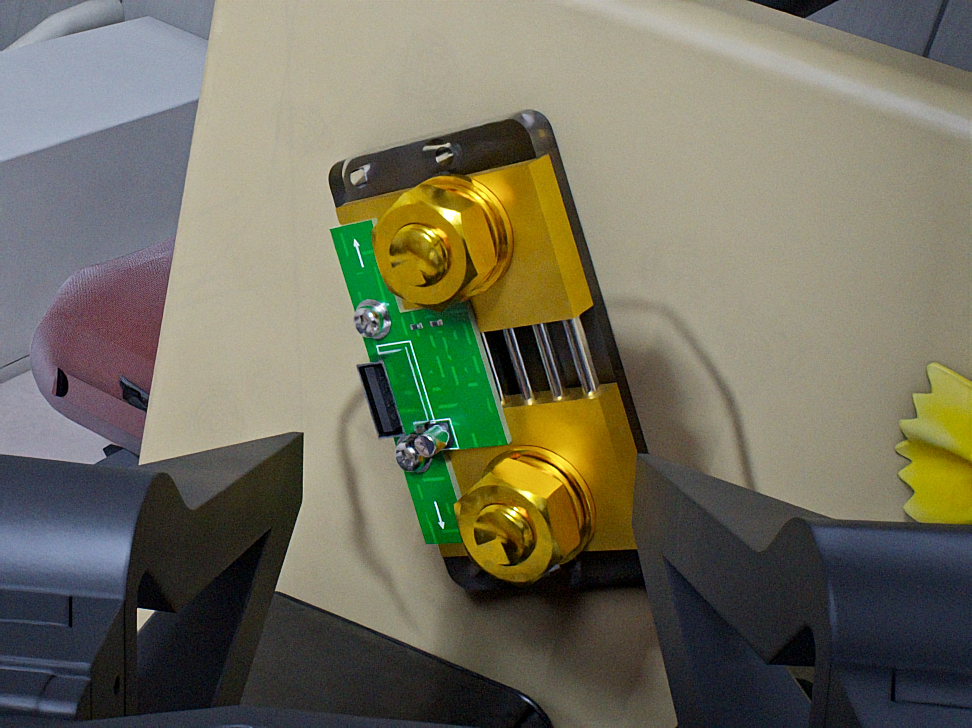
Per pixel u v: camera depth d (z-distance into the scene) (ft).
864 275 0.723
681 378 0.793
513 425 0.819
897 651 0.416
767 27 0.739
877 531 0.436
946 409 0.703
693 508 0.569
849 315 0.731
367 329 0.844
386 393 0.835
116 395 2.707
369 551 0.947
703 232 0.766
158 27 4.075
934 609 0.417
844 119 0.711
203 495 0.545
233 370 0.983
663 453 0.808
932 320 0.708
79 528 0.459
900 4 2.976
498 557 0.789
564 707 0.888
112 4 4.187
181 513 0.505
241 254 0.956
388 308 0.845
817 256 0.734
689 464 0.800
